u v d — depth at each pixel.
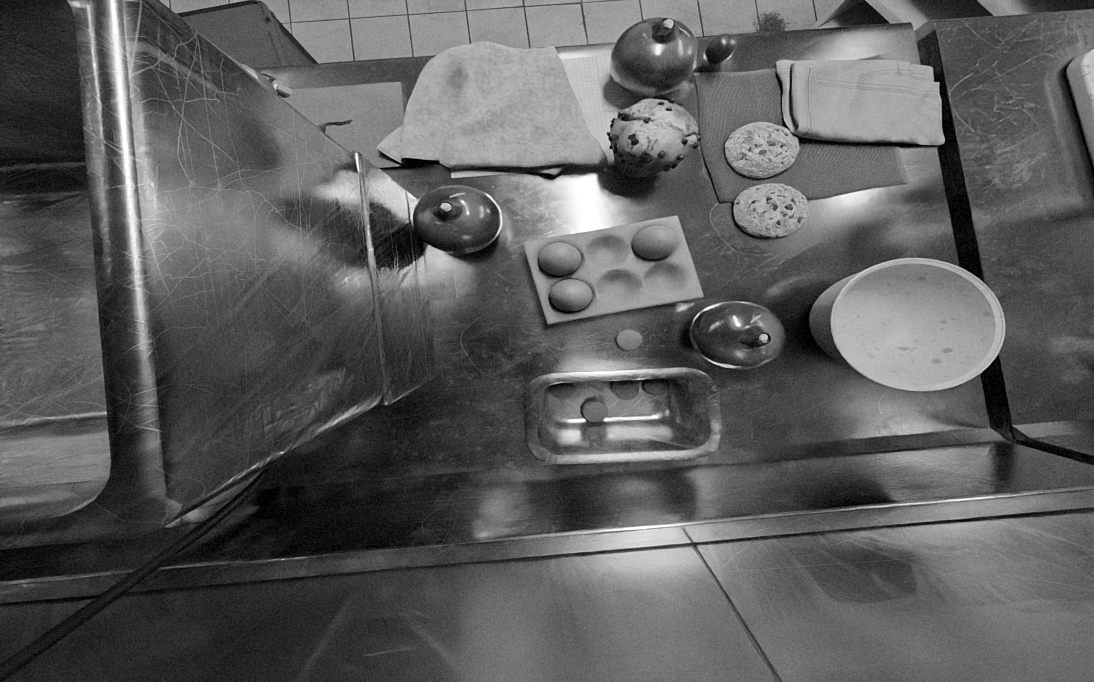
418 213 0.324
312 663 0.201
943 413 0.379
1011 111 0.395
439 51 1.300
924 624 0.195
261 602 0.249
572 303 0.327
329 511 0.333
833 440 0.377
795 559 0.249
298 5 1.303
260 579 0.269
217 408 0.127
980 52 0.398
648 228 0.341
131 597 0.264
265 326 0.154
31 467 0.138
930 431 0.378
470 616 0.224
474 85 0.361
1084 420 0.379
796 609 0.210
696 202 0.387
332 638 0.216
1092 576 0.217
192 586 0.268
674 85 0.354
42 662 0.215
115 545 0.305
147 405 0.110
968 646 0.181
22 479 0.126
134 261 0.112
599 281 0.364
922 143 0.386
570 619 0.216
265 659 0.205
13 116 0.173
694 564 0.252
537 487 0.347
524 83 0.364
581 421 0.373
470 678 0.186
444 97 0.369
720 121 0.390
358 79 0.390
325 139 0.221
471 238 0.327
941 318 0.354
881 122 0.382
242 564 0.270
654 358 0.379
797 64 0.378
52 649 0.224
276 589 0.260
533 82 0.365
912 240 0.387
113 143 0.112
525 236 0.384
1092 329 0.385
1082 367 0.383
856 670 0.175
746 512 0.281
